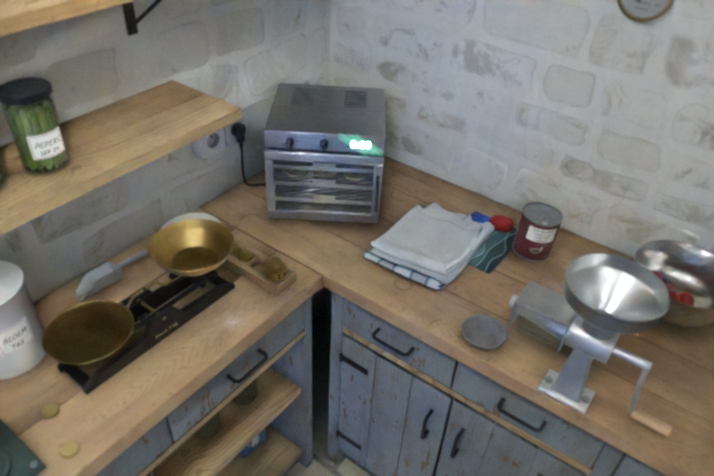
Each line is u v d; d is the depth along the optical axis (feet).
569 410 3.835
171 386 3.808
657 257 4.741
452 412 4.757
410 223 5.180
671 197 4.672
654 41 4.195
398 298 4.558
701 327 4.458
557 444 4.200
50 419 3.564
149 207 4.923
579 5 4.398
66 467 3.324
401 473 5.721
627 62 4.378
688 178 4.520
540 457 4.379
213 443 5.100
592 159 4.929
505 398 4.295
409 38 5.416
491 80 5.133
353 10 5.629
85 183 3.408
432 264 4.627
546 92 4.877
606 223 5.136
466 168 5.747
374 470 6.018
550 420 4.124
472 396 4.509
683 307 4.134
